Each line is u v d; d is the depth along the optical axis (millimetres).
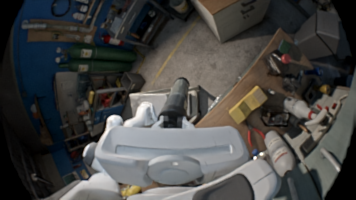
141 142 121
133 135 130
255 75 524
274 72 417
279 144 350
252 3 609
